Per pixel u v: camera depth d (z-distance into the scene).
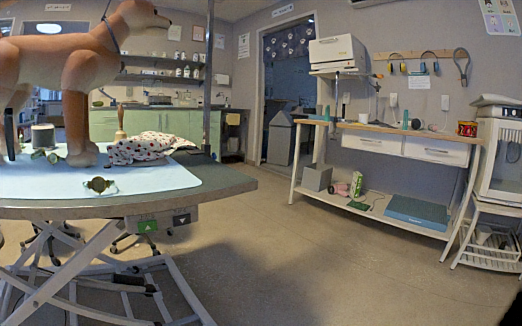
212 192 0.395
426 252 0.639
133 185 0.379
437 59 0.918
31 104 3.442
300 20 2.249
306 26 2.169
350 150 1.714
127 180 0.402
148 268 0.817
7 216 0.186
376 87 1.343
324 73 1.618
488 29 0.411
